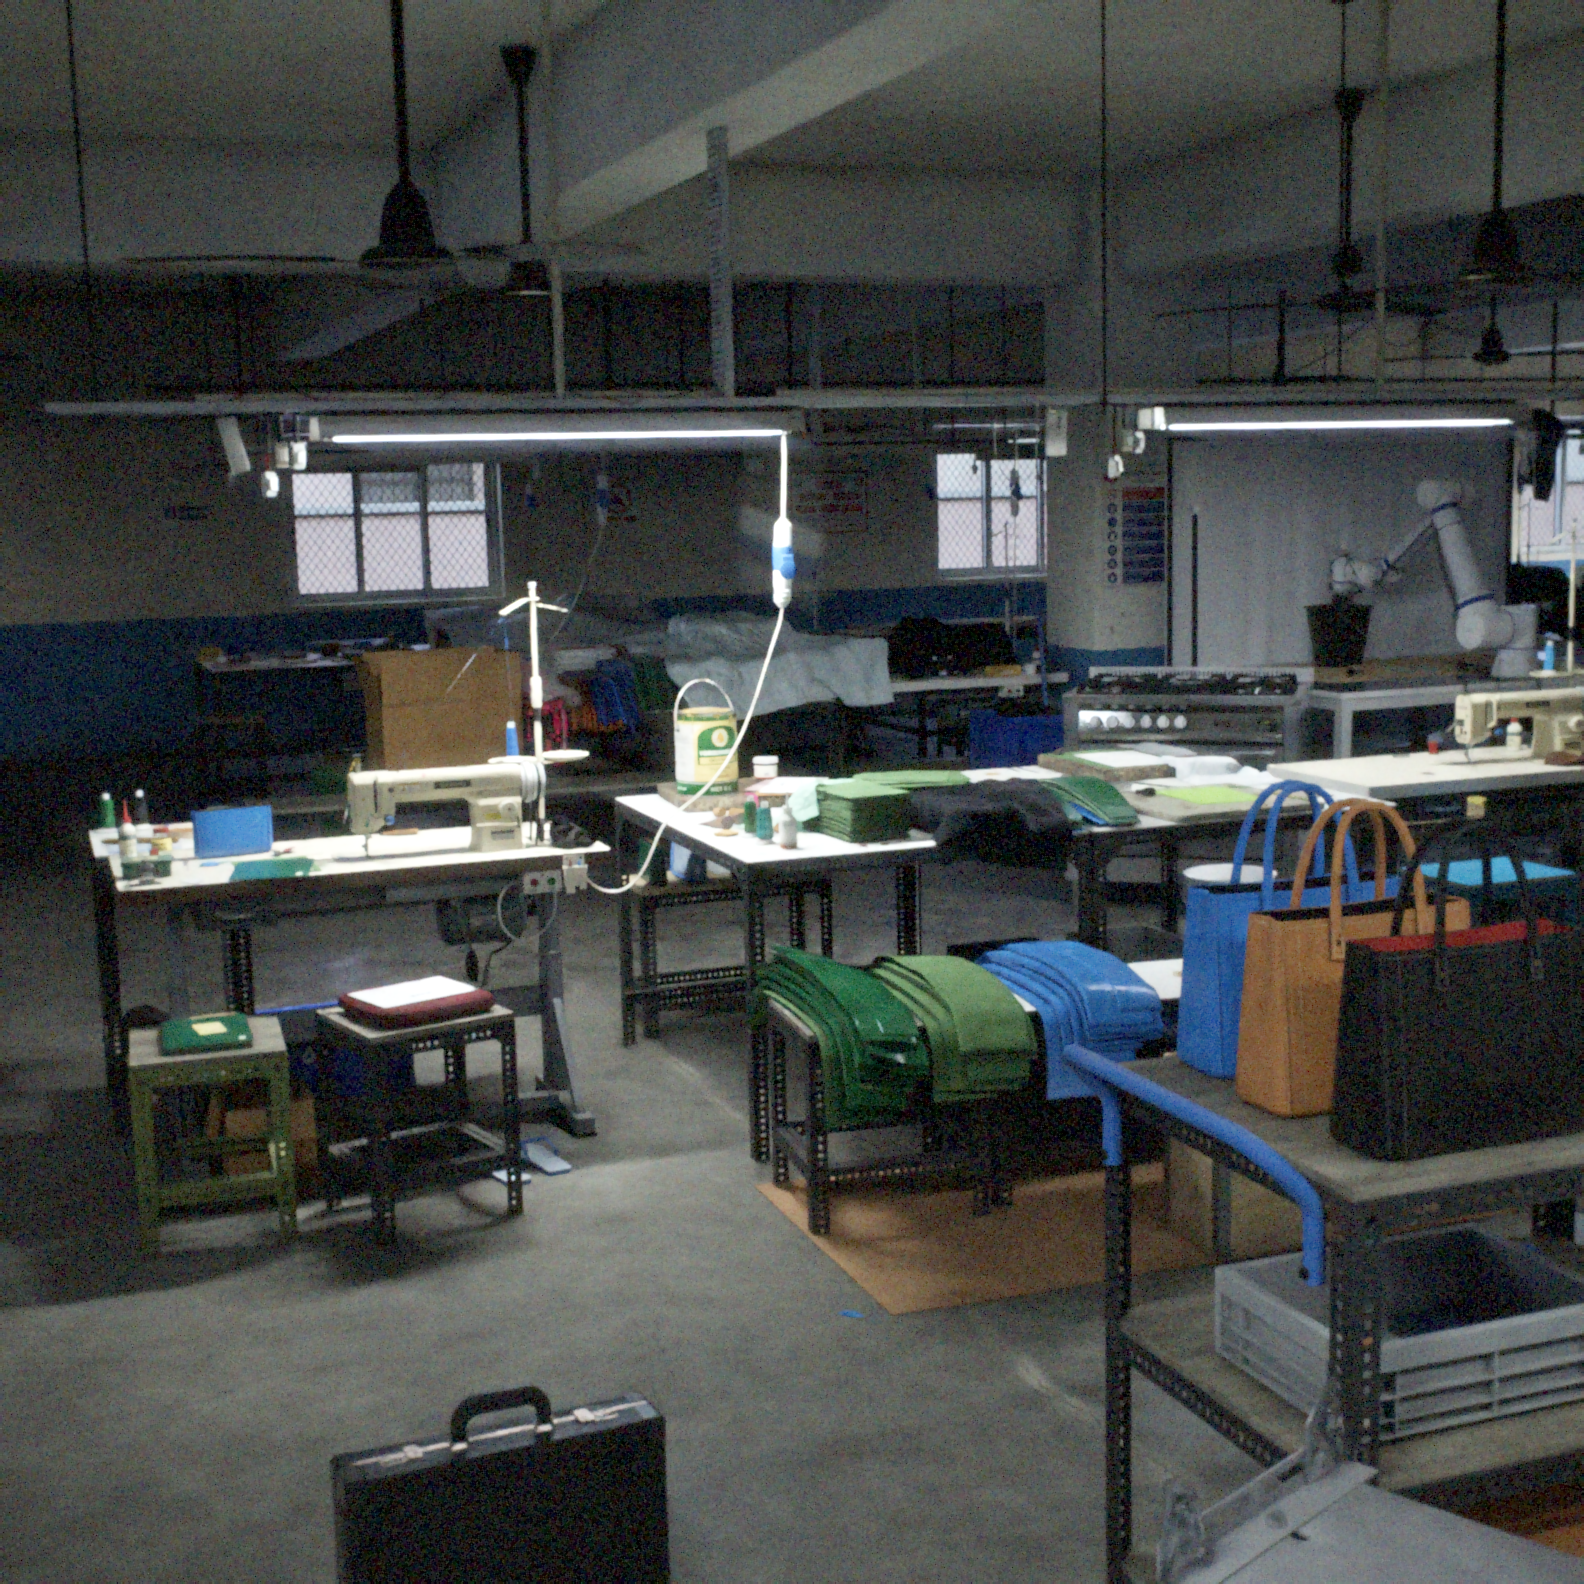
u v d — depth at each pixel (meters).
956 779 5.987
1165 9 6.253
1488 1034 2.388
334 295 11.229
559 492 14.954
